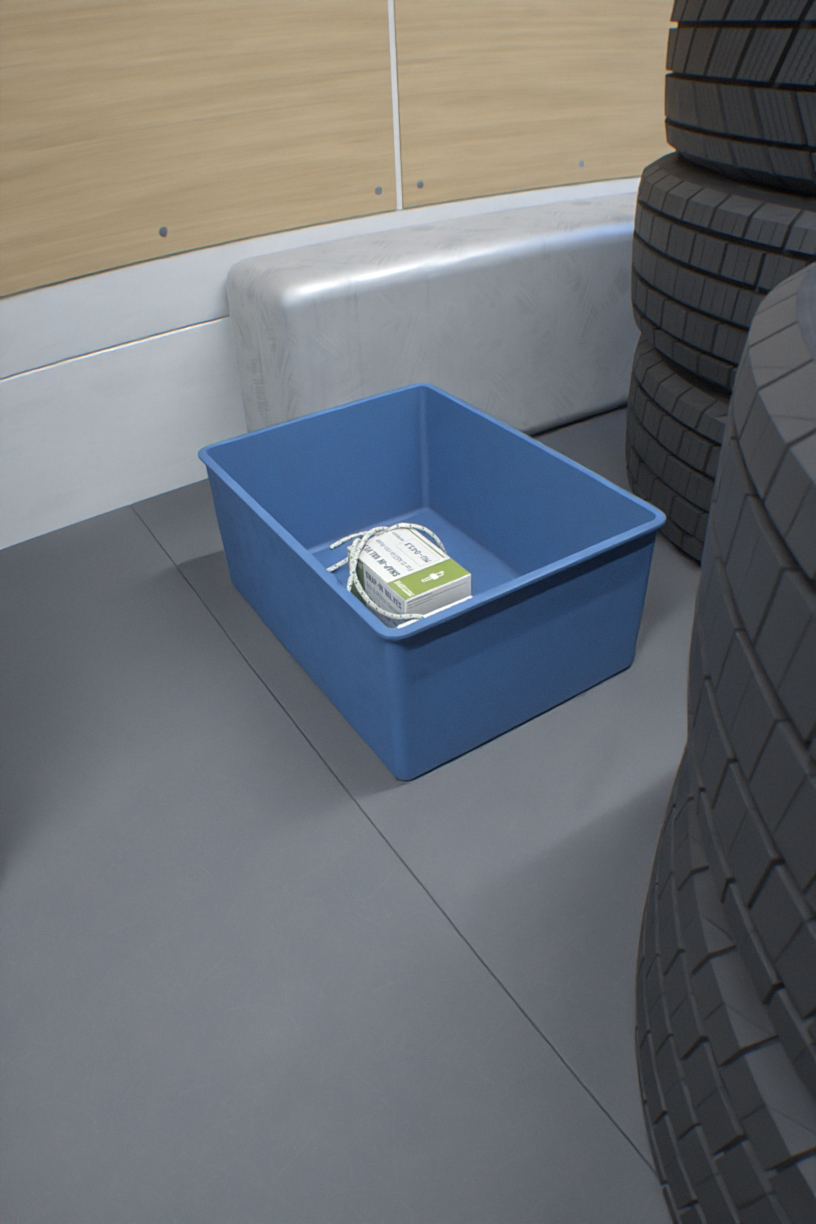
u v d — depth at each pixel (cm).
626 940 59.9
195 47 91.2
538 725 78.6
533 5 109.1
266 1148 49.6
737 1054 33.4
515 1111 50.6
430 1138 49.6
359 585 90.7
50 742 80.7
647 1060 45.3
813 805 24.5
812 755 25.4
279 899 65.2
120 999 58.6
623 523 78.7
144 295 104.6
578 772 73.6
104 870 68.2
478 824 69.9
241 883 66.6
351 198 111.8
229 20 91.4
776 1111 30.4
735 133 71.1
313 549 104.1
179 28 89.1
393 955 60.6
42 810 73.7
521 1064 53.1
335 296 97.1
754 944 29.5
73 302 100.4
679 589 93.9
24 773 77.5
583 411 127.5
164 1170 48.6
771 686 28.1
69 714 83.8
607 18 115.8
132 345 107.3
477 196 121.5
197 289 107.9
